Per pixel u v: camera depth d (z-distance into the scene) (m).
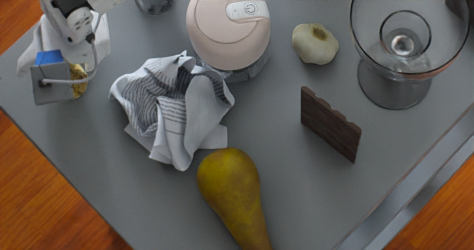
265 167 1.114
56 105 1.139
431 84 1.144
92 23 1.060
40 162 2.011
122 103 1.107
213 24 1.053
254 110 1.136
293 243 1.086
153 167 1.115
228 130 1.128
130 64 1.155
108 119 1.133
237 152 1.068
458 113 1.133
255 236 1.052
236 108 1.137
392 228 1.765
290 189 1.105
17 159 2.013
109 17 1.174
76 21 0.976
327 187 1.106
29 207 1.980
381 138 1.124
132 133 1.119
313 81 1.147
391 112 1.134
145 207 1.100
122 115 1.135
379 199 1.101
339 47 1.160
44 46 1.044
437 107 1.135
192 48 1.161
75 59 1.057
